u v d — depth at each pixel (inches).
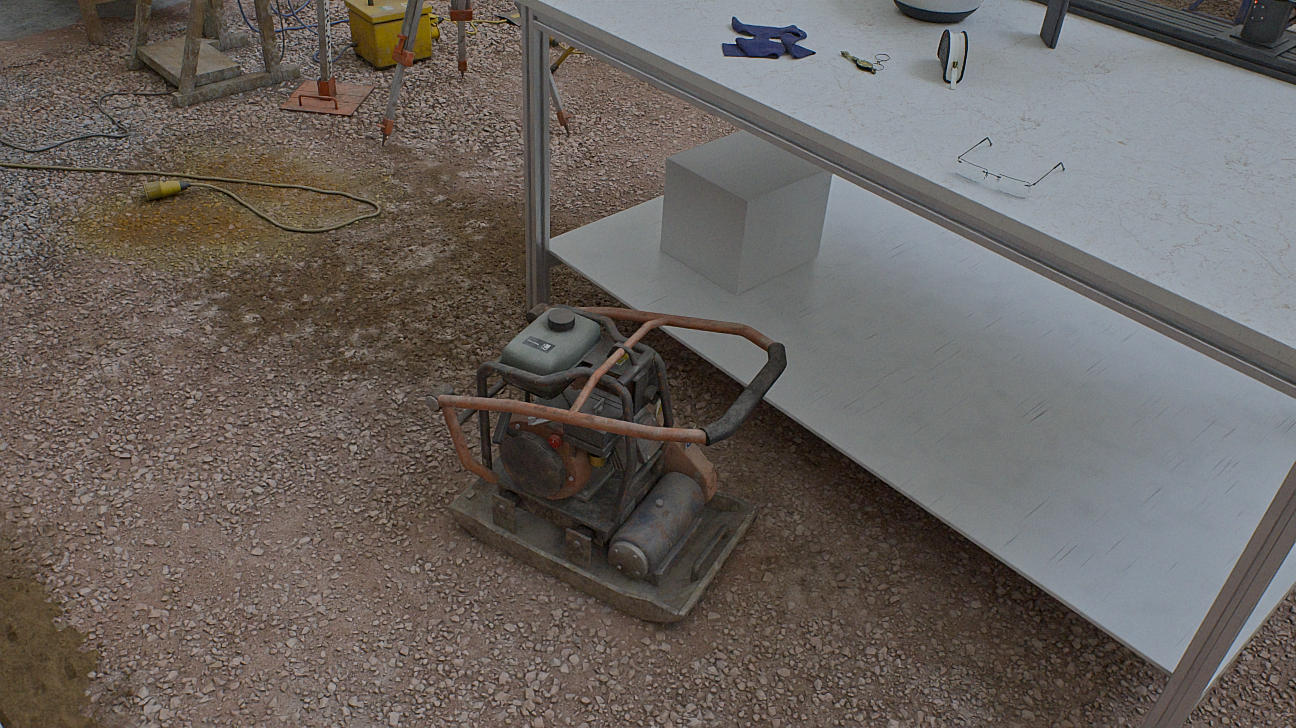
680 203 105.81
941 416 91.25
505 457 84.02
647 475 89.21
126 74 163.42
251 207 131.93
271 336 111.51
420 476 95.80
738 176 102.28
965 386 94.83
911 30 90.26
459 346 111.59
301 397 103.68
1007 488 84.37
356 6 166.67
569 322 82.33
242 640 80.60
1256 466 88.01
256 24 183.35
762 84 79.14
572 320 82.54
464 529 90.76
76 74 162.60
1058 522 81.57
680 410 105.15
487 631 82.40
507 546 88.10
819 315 102.79
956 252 113.77
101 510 90.23
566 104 162.45
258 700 76.38
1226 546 80.39
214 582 84.95
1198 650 66.28
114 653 79.09
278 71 162.80
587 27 88.15
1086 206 65.98
